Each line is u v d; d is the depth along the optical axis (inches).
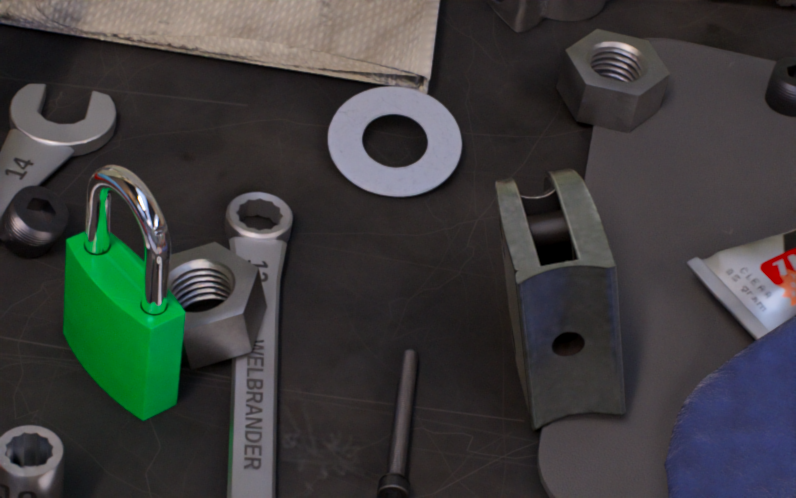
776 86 26.21
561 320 20.98
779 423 21.98
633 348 22.96
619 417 22.17
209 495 20.79
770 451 21.72
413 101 25.10
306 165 24.61
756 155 25.73
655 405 22.37
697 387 22.38
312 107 25.41
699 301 23.66
